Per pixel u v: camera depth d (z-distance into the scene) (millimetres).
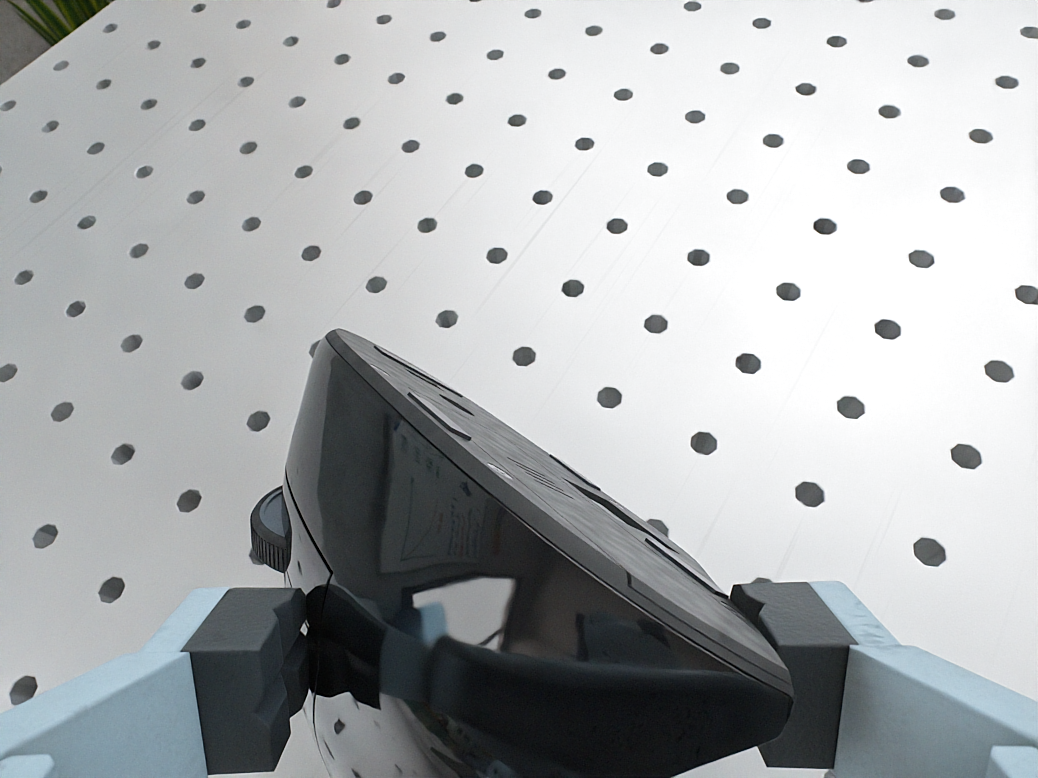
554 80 225
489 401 170
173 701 79
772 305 174
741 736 68
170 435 175
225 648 80
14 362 192
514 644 70
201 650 80
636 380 168
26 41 1139
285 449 169
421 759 77
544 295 183
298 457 111
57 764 68
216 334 189
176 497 166
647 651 67
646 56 226
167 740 79
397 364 142
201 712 82
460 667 73
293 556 104
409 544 81
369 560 85
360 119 227
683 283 180
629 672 67
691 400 164
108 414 180
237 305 194
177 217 213
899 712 75
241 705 82
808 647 80
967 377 159
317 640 94
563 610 69
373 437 96
